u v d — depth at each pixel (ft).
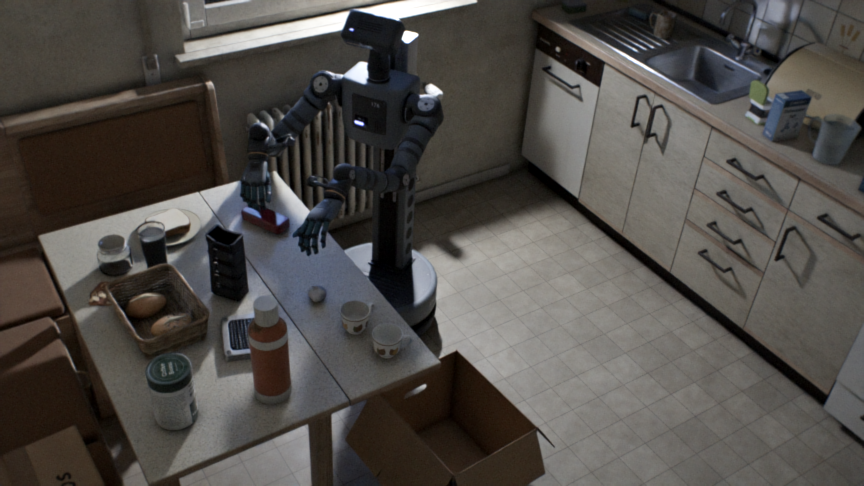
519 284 12.071
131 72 9.858
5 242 9.924
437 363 7.341
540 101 13.231
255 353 6.562
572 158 12.980
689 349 11.198
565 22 12.331
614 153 12.138
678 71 12.001
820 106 10.066
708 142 10.601
